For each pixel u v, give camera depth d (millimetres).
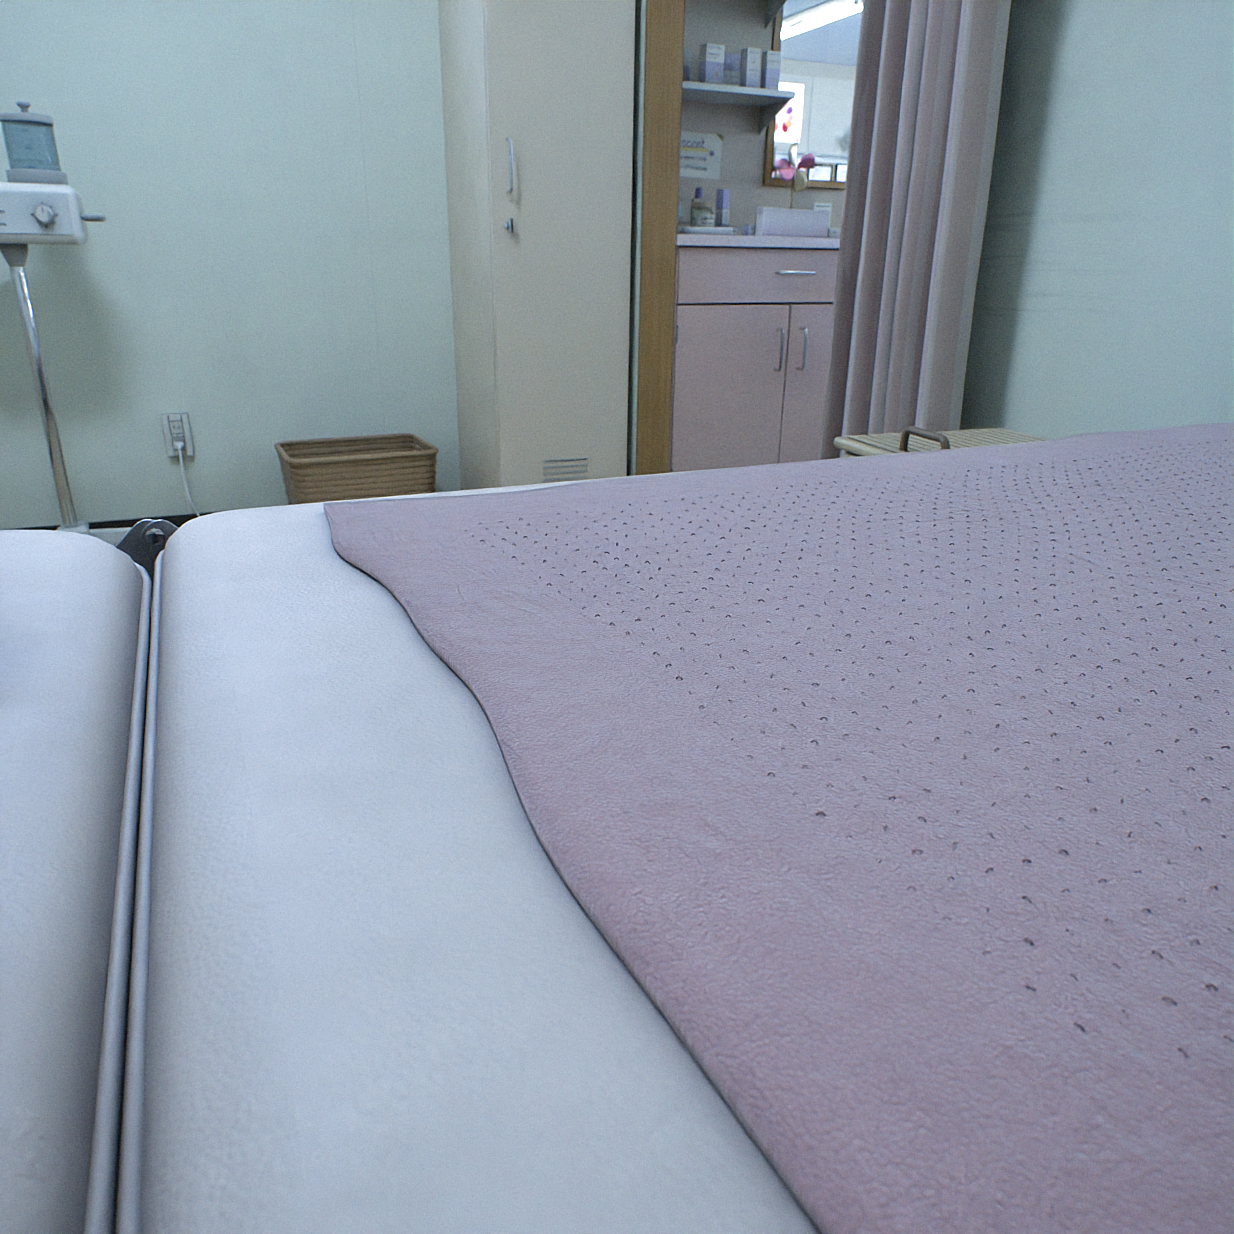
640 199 2520
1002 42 1285
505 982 202
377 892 230
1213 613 410
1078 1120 164
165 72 2362
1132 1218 147
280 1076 179
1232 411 1159
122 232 2439
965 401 1557
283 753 295
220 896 231
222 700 331
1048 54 1326
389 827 257
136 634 436
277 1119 170
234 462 2741
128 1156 183
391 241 2710
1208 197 1150
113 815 289
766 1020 185
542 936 216
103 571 472
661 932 209
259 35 2415
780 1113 165
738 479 650
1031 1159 157
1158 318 1230
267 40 2425
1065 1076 173
